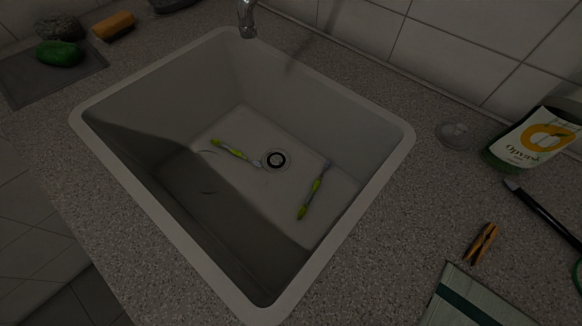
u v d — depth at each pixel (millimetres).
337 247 324
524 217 349
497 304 286
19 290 934
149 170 628
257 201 604
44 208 828
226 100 716
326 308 290
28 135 420
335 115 525
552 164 395
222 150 682
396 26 461
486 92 433
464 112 453
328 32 573
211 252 361
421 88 485
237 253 540
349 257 320
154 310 288
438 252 323
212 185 626
